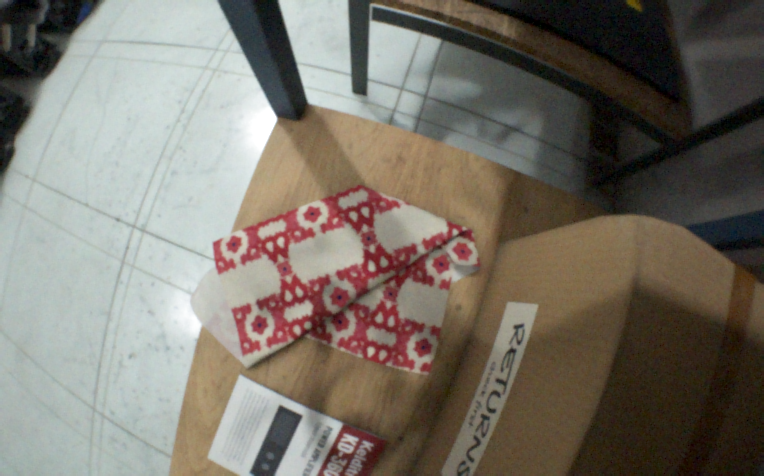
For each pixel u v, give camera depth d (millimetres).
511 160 642
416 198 414
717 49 322
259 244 395
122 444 552
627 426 141
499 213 412
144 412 566
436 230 386
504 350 284
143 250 613
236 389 376
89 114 659
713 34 327
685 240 154
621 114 401
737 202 290
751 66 254
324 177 417
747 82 266
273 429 370
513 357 262
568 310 210
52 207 625
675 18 429
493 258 405
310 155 421
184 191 630
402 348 389
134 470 545
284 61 310
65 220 621
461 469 253
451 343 391
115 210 624
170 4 705
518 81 669
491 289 377
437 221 392
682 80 374
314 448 367
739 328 146
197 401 377
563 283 230
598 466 138
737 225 244
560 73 389
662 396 143
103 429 555
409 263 387
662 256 155
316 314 379
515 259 338
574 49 371
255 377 383
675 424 140
